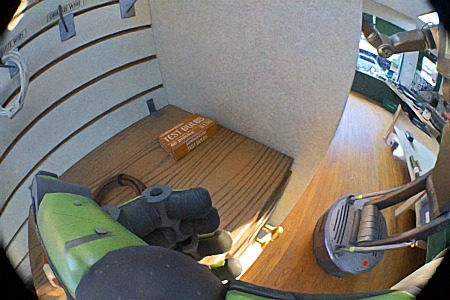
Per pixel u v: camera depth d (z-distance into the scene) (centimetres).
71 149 19.2
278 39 11.9
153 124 28.3
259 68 15.3
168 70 28.0
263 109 18.3
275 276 56.1
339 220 55.2
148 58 27.2
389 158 104.1
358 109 198.7
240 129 23.3
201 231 6.1
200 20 15.9
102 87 21.2
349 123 164.8
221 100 22.6
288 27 10.4
